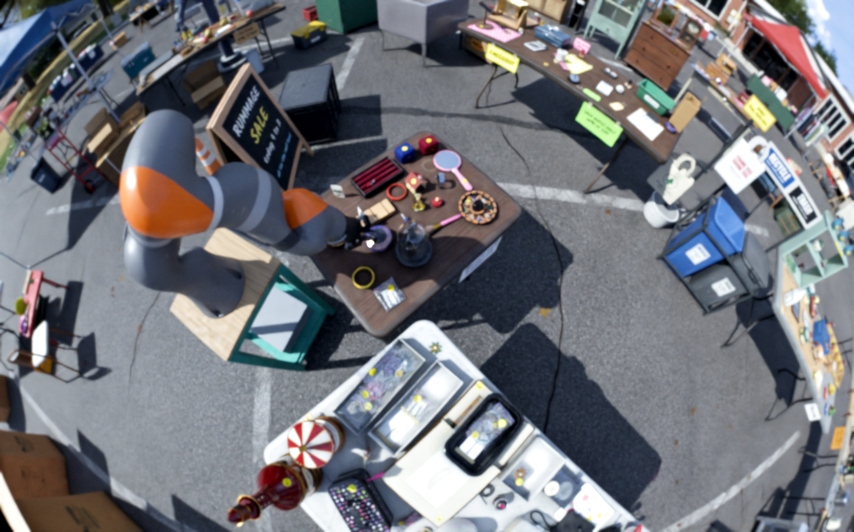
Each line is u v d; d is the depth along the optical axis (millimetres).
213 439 1269
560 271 1833
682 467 1267
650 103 1552
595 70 1682
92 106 2913
